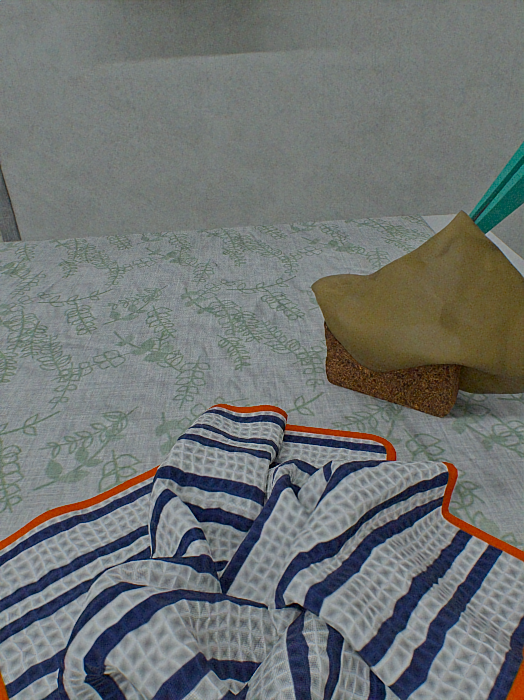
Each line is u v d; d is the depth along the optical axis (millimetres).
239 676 244
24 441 428
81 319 598
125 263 728
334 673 236
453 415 426
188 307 608
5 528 354
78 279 691
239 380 482
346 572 270
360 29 1146
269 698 220
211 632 241
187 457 330
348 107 1220
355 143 1258
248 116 1221
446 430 411
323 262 694
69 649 221
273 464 386
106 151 1245
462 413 427
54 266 733
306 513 302
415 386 423
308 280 651
